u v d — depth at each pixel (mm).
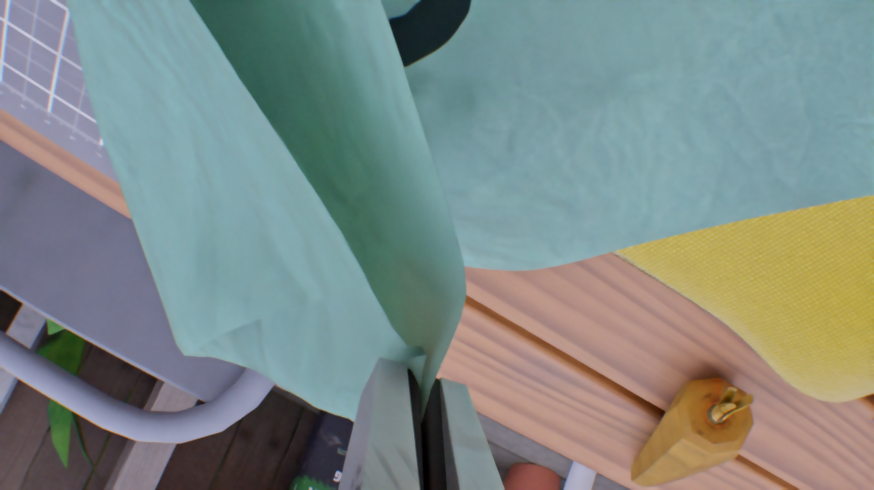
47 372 443
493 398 352
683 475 295
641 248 227
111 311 486
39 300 465
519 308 282
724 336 257
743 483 353
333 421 1739
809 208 189
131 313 491
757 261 212
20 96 260
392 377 97
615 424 338
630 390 308
